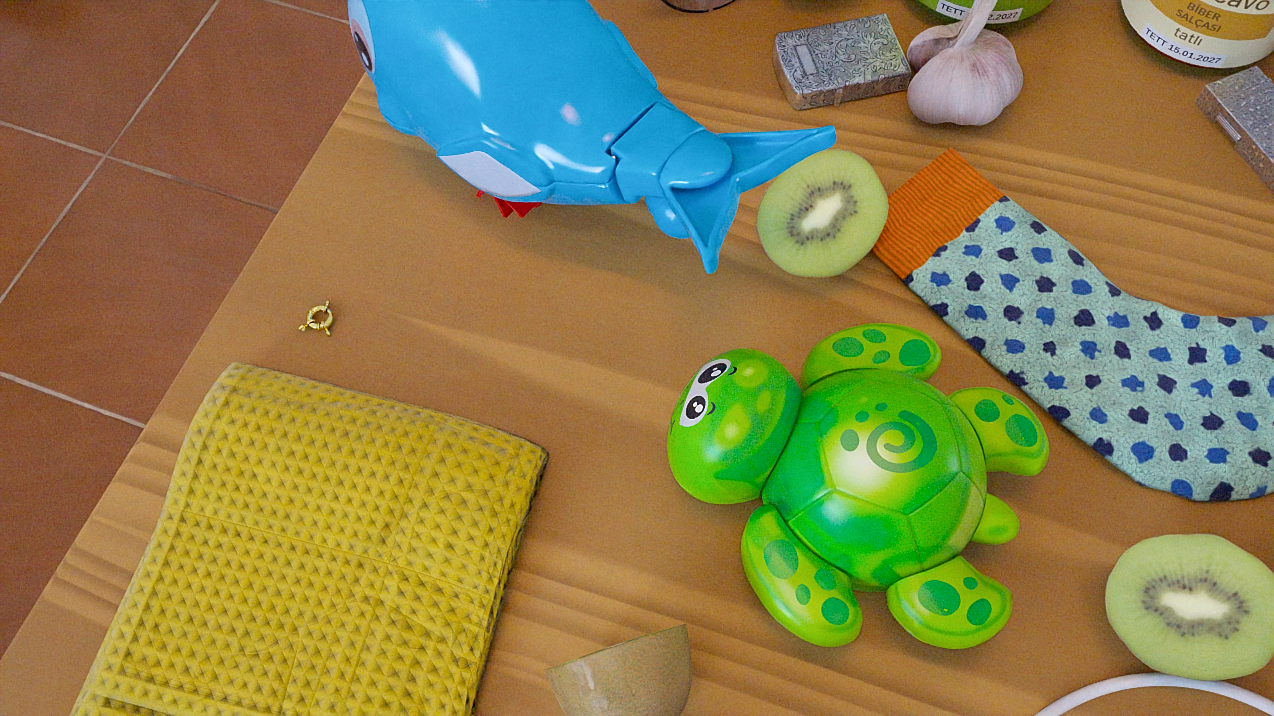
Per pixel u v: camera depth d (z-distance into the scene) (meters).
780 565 0.397
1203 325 0.469
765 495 0.419
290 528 0.430
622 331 0.485
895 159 0.526
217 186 1.452
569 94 0.437
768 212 0.471
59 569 0.439
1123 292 0.484
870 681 0.415
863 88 0.535
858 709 0.410
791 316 0.487
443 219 0.513
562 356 0.479
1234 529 0.441
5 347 1.345
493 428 0.457
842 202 0.471
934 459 0.384
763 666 0.418
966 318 0.476
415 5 0.426
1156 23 0.533
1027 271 0.486
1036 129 0.533
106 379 1.324
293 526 0.430
